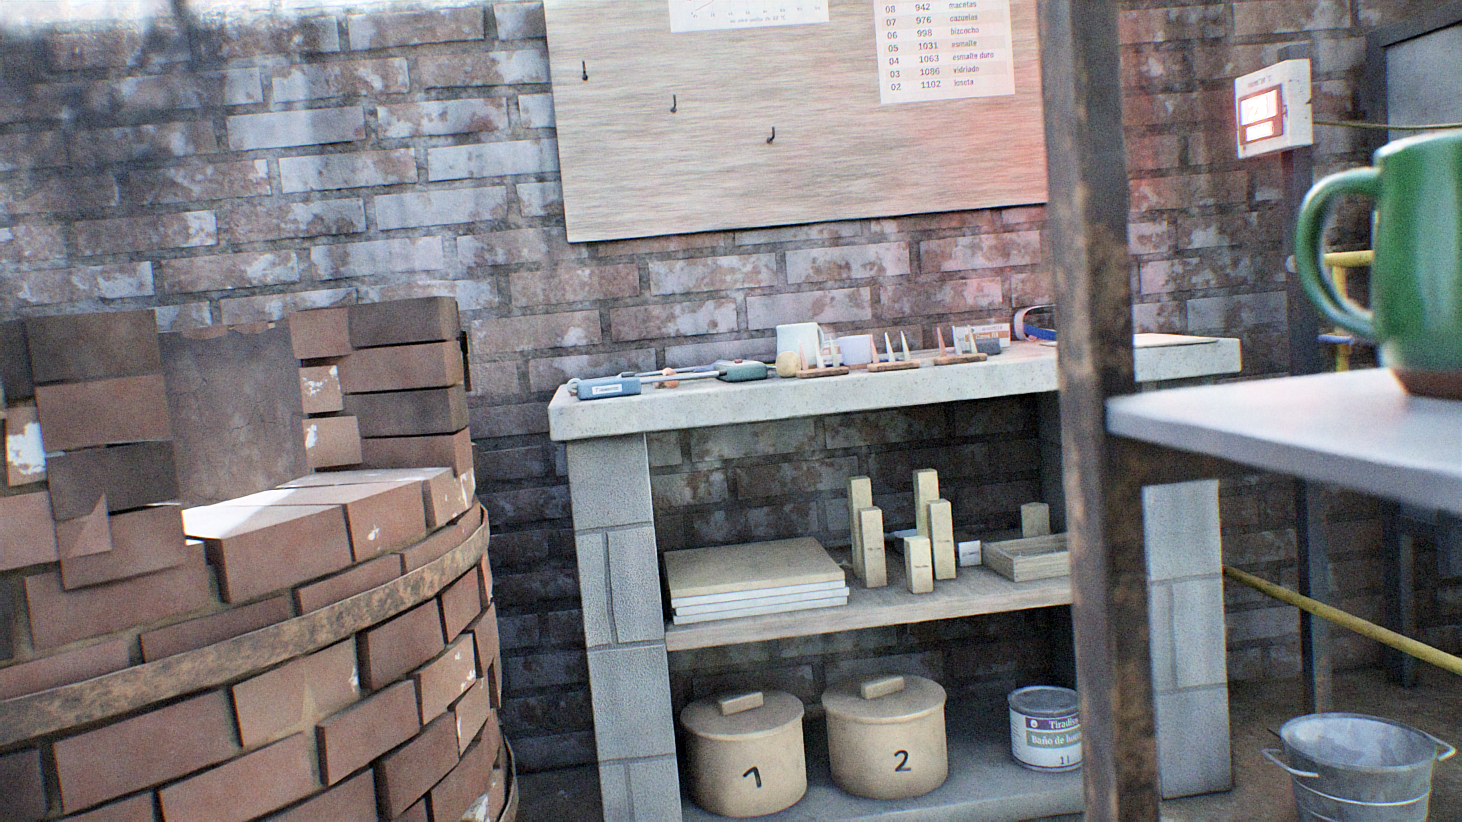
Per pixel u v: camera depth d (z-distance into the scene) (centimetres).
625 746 196.1
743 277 241.4
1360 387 43.5
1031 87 241.7
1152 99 247.2
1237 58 248.3
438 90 231.9
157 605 105.5
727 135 236.0
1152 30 245.7
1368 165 253.7
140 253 228.5
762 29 234.9
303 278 232.2
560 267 237.5
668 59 233.5
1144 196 248.8
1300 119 207.6
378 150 231.7
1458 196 36.2
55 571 99.0
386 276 233.9
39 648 98.5
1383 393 41.1
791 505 246.7
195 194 228.5
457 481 150.2
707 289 240.9
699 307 240.8
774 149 237.3
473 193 234.1
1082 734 49.8
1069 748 212.3
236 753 112.2
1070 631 242.9
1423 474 28.0
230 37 226.6
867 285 244.5
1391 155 38.2
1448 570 208.0
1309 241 43.8
